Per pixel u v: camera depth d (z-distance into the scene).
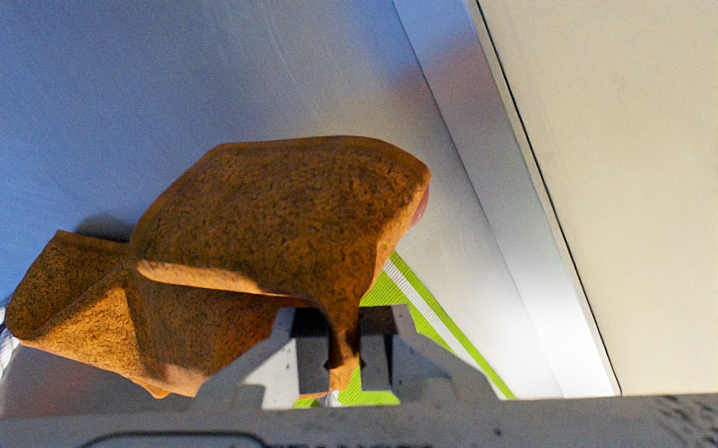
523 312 0.467
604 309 0.386
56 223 0.257
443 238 0.404
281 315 0.102
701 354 0.324
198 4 0.285
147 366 0.249
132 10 0.267
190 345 0.172
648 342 0.364
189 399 0.302
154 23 0.274
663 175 0.267
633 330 0.371
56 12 0.249
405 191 0.122
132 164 0.274
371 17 0.349
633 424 0.055
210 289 0.192
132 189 0.275
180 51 0.282
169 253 0.114
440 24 0.326
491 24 0.307
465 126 0.371
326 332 0.094
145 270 0.123
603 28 0.245
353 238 0.104
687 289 0.301
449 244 0.408
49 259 0.237
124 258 0.260
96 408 0.275
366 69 0.350
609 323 0.391
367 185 0.115
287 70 0.318
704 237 0.268
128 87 0.269
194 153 0.291
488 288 0.438
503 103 0.321
